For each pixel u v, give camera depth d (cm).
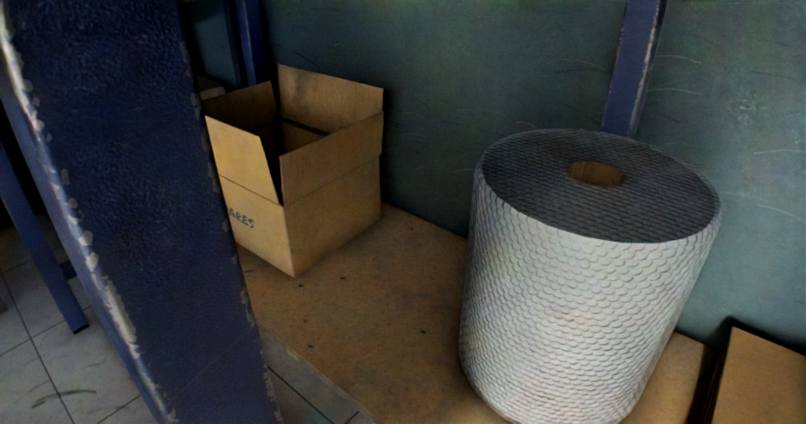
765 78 48.8
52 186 9.1
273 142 101.9
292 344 65.5
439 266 80.5
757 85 49.7
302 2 95.5
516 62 69.6
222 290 13.6
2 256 114.1
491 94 74.9
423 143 89.5
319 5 92.5
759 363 52.6
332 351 64.4
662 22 50.8
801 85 46.4
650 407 55.3
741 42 49.0
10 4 7.3
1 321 93.3
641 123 61.0
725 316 63.3
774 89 48.6
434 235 88.6
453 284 76.4
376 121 79.8
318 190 75.5
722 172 56.3
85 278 11.8
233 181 75.6
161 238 11.5
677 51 54.2
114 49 9.1
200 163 11.6
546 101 69.1
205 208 12.2
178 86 10.5
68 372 82.7
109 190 10.0
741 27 48.3
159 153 10.7
